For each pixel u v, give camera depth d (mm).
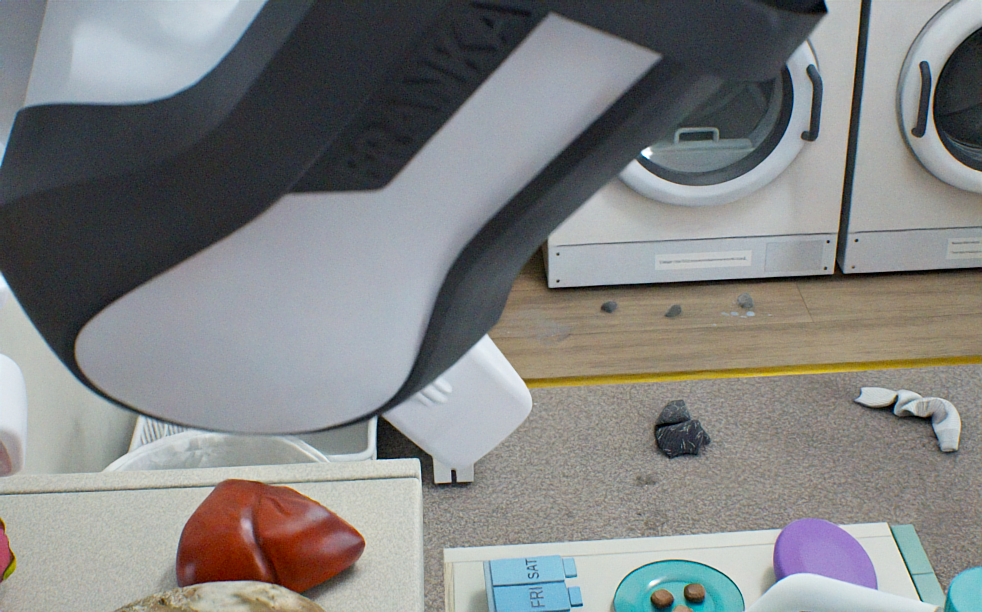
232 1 240
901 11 2653
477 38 185
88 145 234
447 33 184
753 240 2897
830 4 2640
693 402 2600
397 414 419
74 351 259
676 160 2795
